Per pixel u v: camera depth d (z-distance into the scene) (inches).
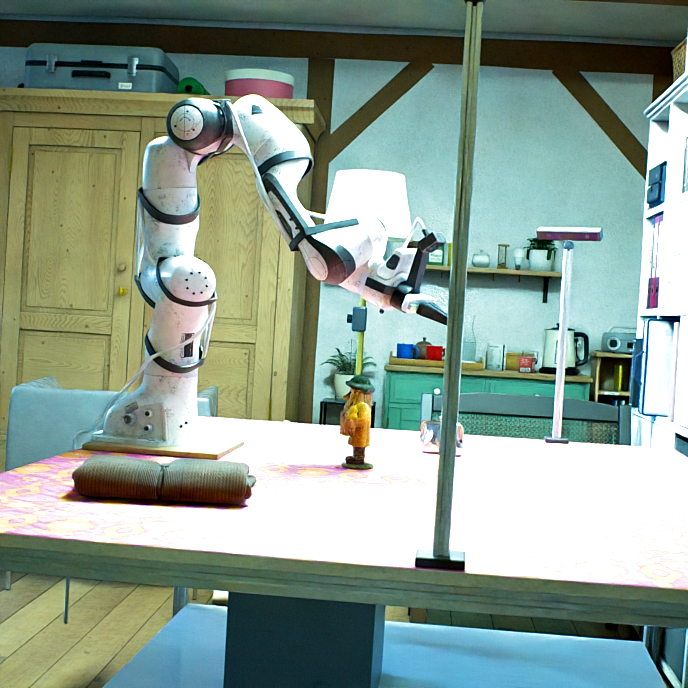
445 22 221.93
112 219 209.97
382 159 229.41
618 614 54.24
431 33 228.25
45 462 82.44
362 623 90.40
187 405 93.79
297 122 206.46
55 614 149.06
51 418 158.59
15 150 210.63
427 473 89.06
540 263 222.21
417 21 222.48
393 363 214.78
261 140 90.11
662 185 152.67
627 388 226.03
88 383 210.64
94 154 209.73
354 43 229.28
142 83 211.11
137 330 209.69
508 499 78.18
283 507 69.79
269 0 213.43
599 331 227.13
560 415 118.25
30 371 211.35
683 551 62.77
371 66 229.20
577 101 226.54
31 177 210.87
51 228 210.56
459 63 227.93
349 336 230.56
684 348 135.54
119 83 211.24
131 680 97.55
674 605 53.91
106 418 93.95
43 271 210.82
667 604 53.95
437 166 228.69
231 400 208.87
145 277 95.22
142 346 210.04
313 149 228.54
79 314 210.74
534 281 227.82
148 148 93.00
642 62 225.44
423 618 136.48
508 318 228.31
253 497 72.83
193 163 93.36
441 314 89.18
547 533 66.11
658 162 164.67
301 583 56.14
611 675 106.86
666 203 150.65
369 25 227.82
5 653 131.17
